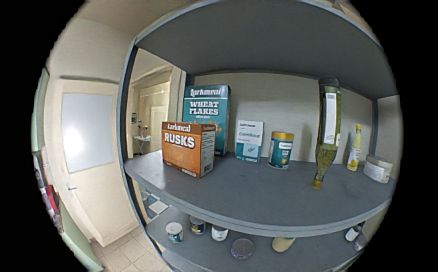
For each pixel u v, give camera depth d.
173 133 0.280
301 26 0.127
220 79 0.528
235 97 0.510
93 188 0.594
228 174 0.289
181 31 0.217
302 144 0.411
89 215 0.418
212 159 0.300
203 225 0.361
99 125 0.725
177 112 0.639
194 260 0.222
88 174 0.563
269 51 0.282
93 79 0.611
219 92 0.405
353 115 0.269
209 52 0.340
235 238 0.342
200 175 0.254
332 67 0.211
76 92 0.385
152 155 0.369
